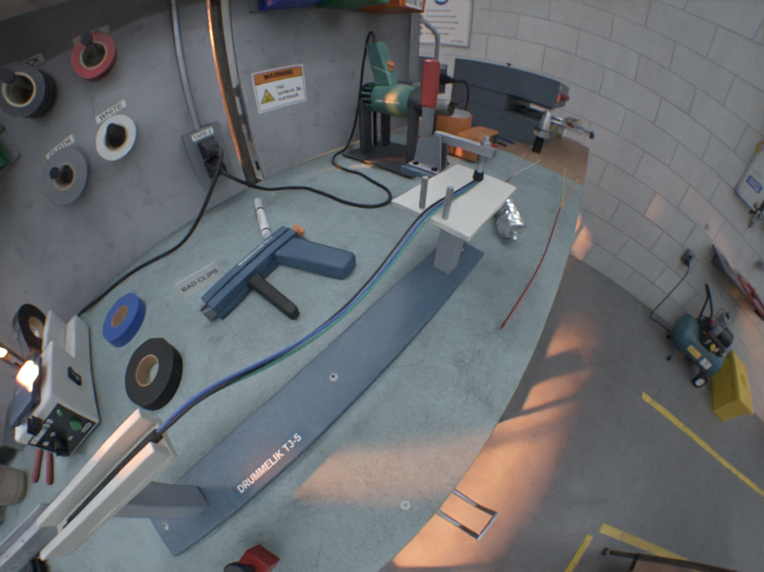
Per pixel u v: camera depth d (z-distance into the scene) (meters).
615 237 1.351
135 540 0.076
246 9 0.230
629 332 1.220
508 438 0.913
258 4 0.235
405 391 0.226
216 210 0.441
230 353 0.245
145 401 0.177
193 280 0.287
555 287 0.310
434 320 0.278
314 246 0.319
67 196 0.154
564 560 0.461
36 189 0.104
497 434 0.930
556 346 1.199
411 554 0.612
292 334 0.264
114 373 0.205
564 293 1.447
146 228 0.342
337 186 0.480
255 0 0.224
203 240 0.377
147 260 0.348
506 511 0.700
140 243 0.342
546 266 0.337
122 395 0.189
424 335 0.265
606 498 0.616
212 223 0.410
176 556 0.086
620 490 0.616
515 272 0.328
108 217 0.263
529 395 1.035
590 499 0.642
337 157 0.588
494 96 0.705
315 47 0.391
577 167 0.664
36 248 0.135
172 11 0.127
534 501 0.707
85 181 0.176
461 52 1.285
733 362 0.588
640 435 0.777
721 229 0.599
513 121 0.723
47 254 0.161
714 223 0.638
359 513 0.153
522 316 0.280
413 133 0.461
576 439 0.860
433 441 0.194
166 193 0.346
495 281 0.316
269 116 0.429
